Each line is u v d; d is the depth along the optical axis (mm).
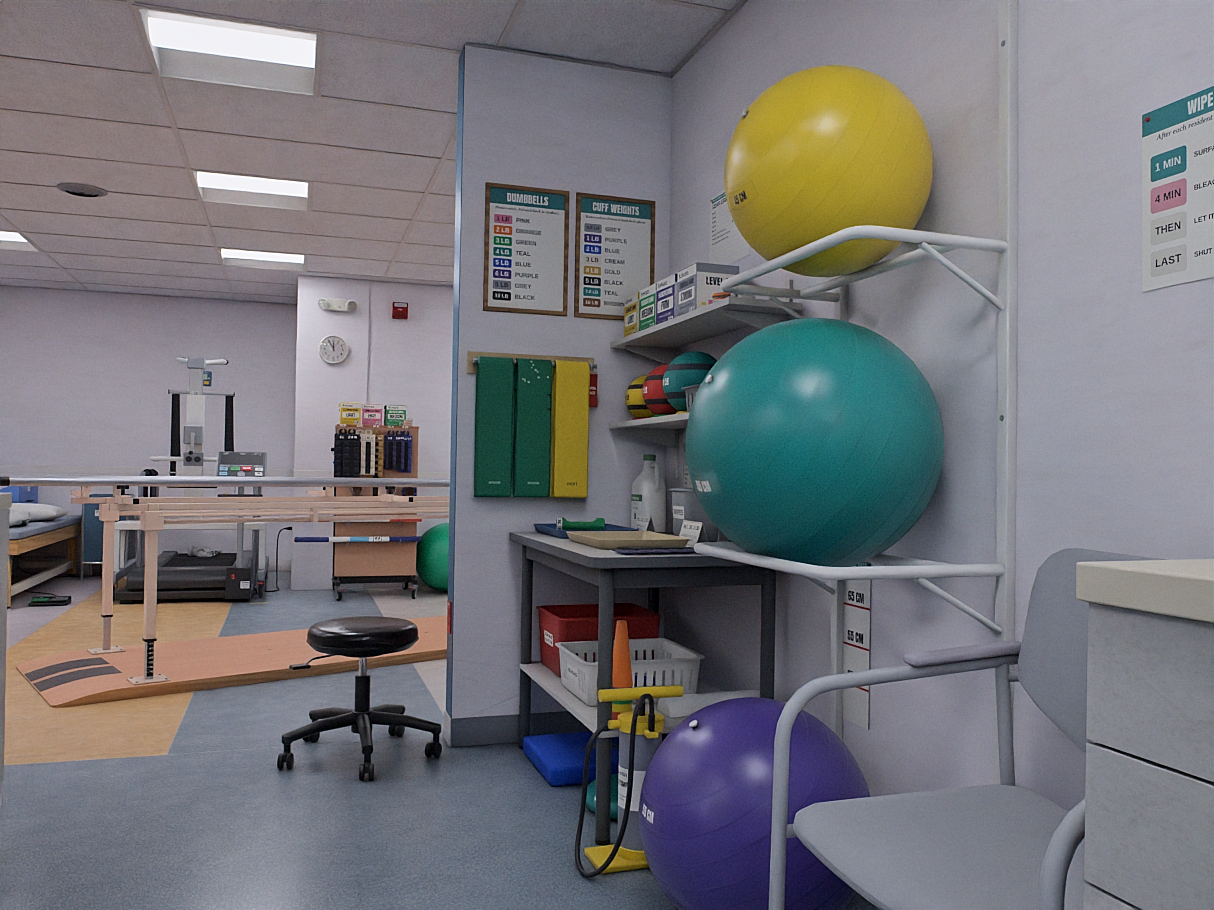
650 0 3025
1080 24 1709
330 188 5136
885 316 2267
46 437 8159
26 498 7697
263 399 8729
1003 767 1643
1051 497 1757
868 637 2299
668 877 1868
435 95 3829
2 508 2354
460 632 3327
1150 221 1559
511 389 3289
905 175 1893
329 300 7478
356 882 2209
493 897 2146
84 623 5690
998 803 1494
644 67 3533
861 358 1845
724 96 3154
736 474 1869
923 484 1869
